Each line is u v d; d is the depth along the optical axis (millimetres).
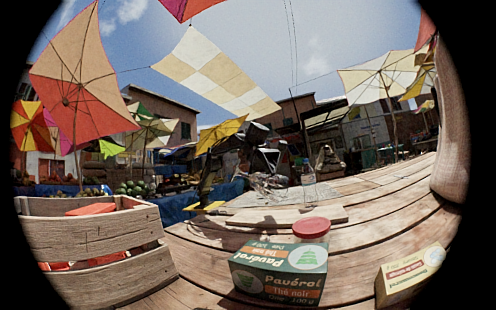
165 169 1767
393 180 349
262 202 706
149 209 166
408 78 941
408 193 183
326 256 104
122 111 1389
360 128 4842
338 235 221
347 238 194
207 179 772
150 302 78
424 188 124
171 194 1576
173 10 641
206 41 1353
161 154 6326
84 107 1087
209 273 185
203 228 431
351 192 472
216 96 2613
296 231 229
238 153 7799
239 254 156
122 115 1482
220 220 508
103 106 1261
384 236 124
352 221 250
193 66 1690
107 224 99
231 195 2579
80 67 624
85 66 663
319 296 72
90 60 636
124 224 122
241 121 4088
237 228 411
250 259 140
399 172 389
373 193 350
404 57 625
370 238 149
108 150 3503
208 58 1619
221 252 267
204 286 147
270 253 147
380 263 74
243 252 160
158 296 98
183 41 1232
